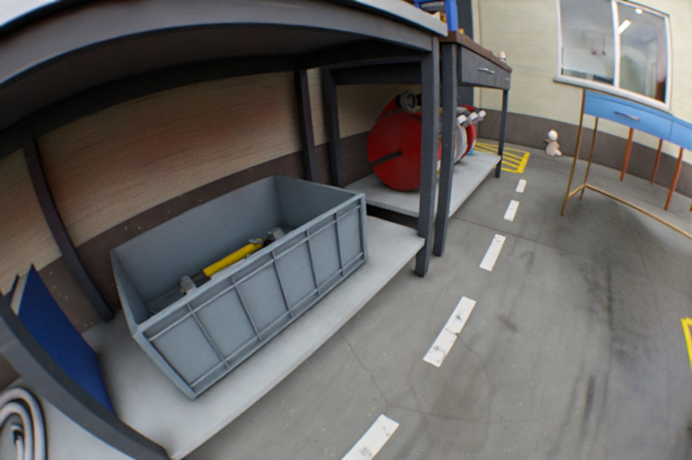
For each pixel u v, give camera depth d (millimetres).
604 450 301
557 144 2463
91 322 560
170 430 338
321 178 1267
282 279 551
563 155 2613
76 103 373
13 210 306
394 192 1253
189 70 599
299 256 575
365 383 628
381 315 838
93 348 470
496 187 1726
